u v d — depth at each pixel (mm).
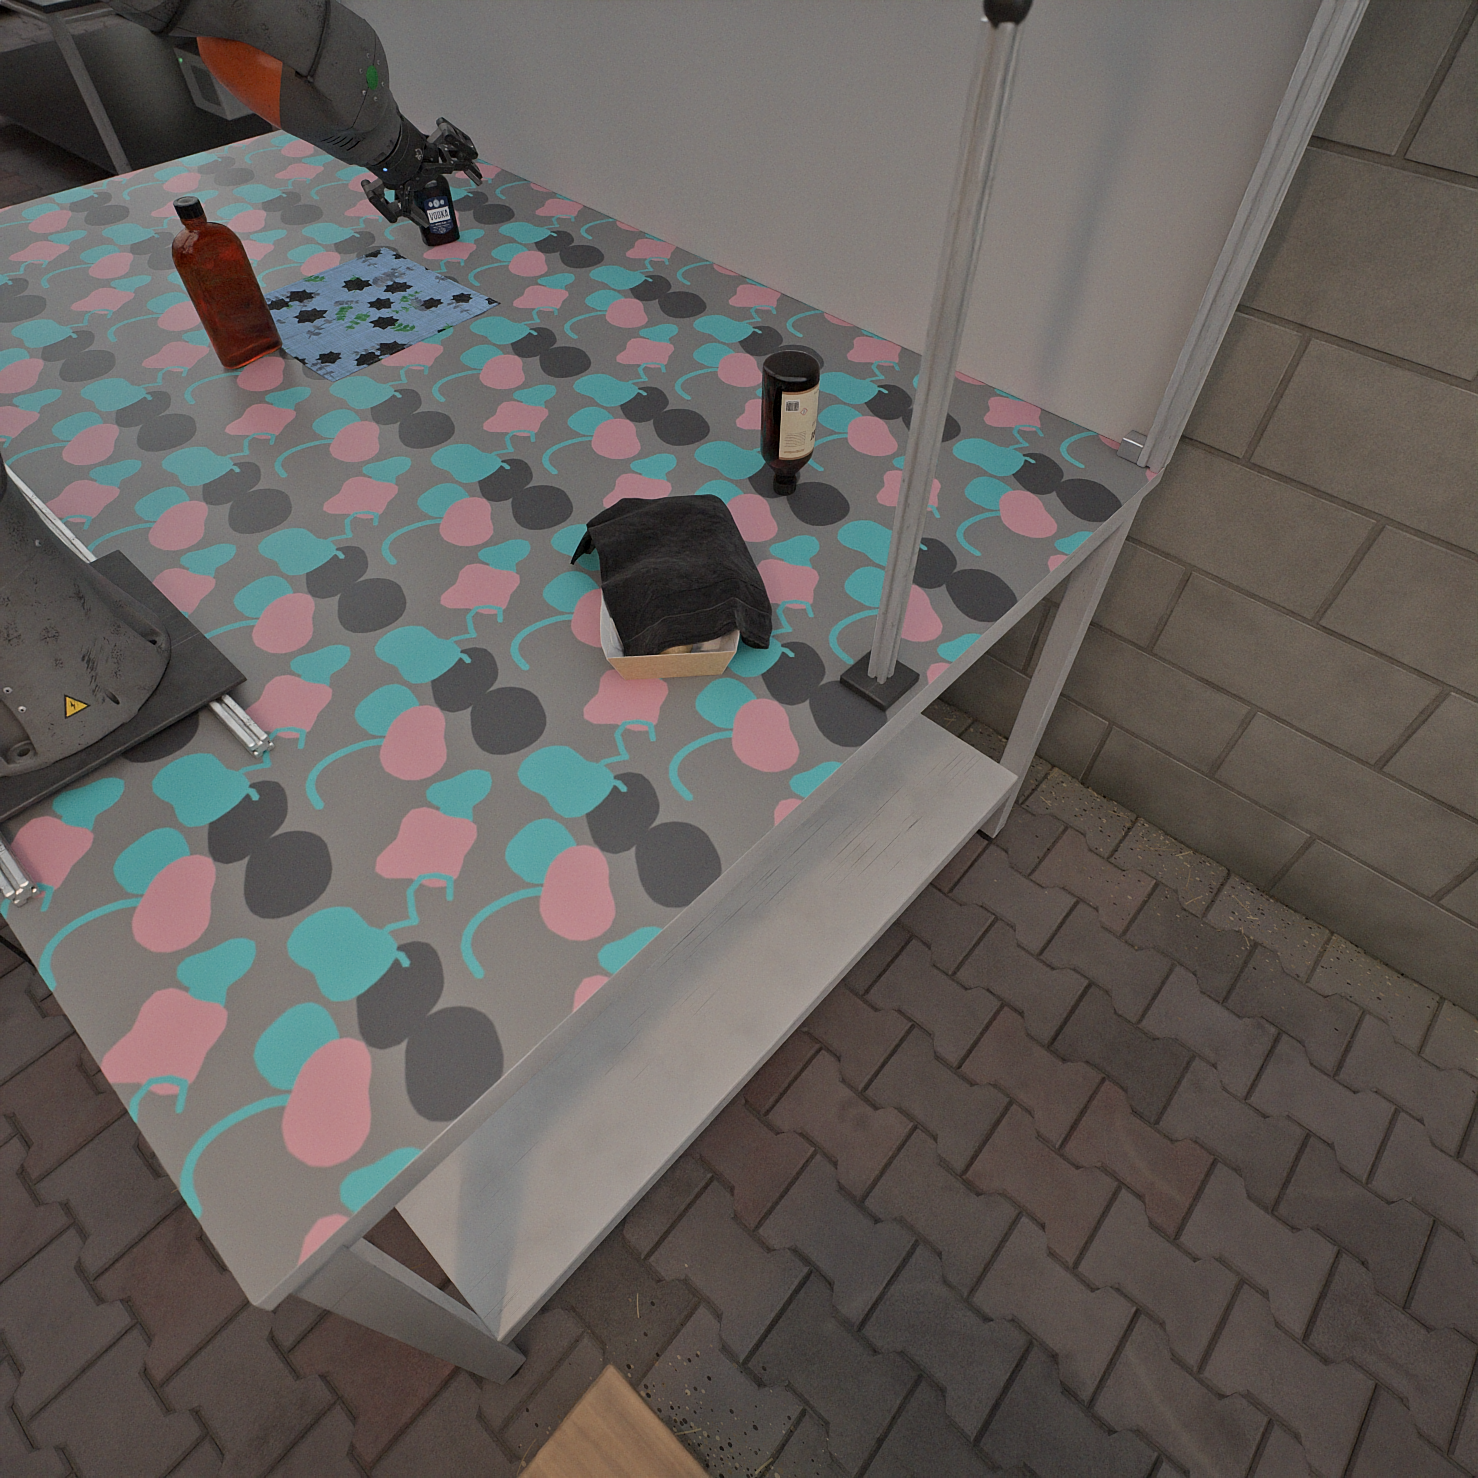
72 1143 1503
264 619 1016
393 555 1086
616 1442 538
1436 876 1551
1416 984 1705
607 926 787
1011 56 541
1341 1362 1337
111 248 1577
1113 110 1027
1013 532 1127
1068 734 1926
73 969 757
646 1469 531
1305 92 886
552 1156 1280
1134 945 1750
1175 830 1885
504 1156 1280
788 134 1328
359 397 1296
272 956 767
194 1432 1269
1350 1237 1439
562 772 890
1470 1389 1320
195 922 785
